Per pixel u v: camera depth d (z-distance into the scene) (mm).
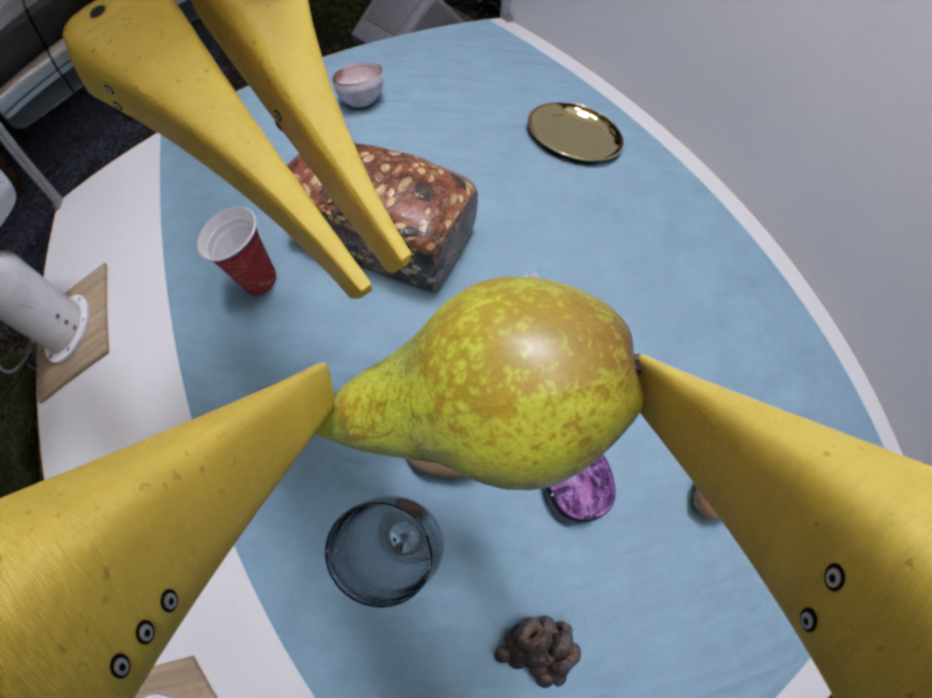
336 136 81
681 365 461
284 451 79
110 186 595
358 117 641
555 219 547
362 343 463
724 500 55
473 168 585
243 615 332
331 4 2759
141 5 51
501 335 79
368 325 473
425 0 945
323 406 102
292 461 83
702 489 64
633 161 613
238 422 64
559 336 78
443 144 608
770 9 325
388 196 402
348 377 446
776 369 462
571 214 552
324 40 2368
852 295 447
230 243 444
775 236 558
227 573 350
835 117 341
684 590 352
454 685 314
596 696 305
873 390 451
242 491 61
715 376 456
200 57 63
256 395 76
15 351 1301
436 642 334
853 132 326
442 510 391
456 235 441
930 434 335
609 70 702
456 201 415
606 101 691
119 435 402
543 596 356
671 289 507
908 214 295
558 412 76
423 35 796
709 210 577
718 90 509
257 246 421
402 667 321
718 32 434
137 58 55
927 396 336
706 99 543
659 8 497
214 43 2546
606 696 304
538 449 78
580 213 554
